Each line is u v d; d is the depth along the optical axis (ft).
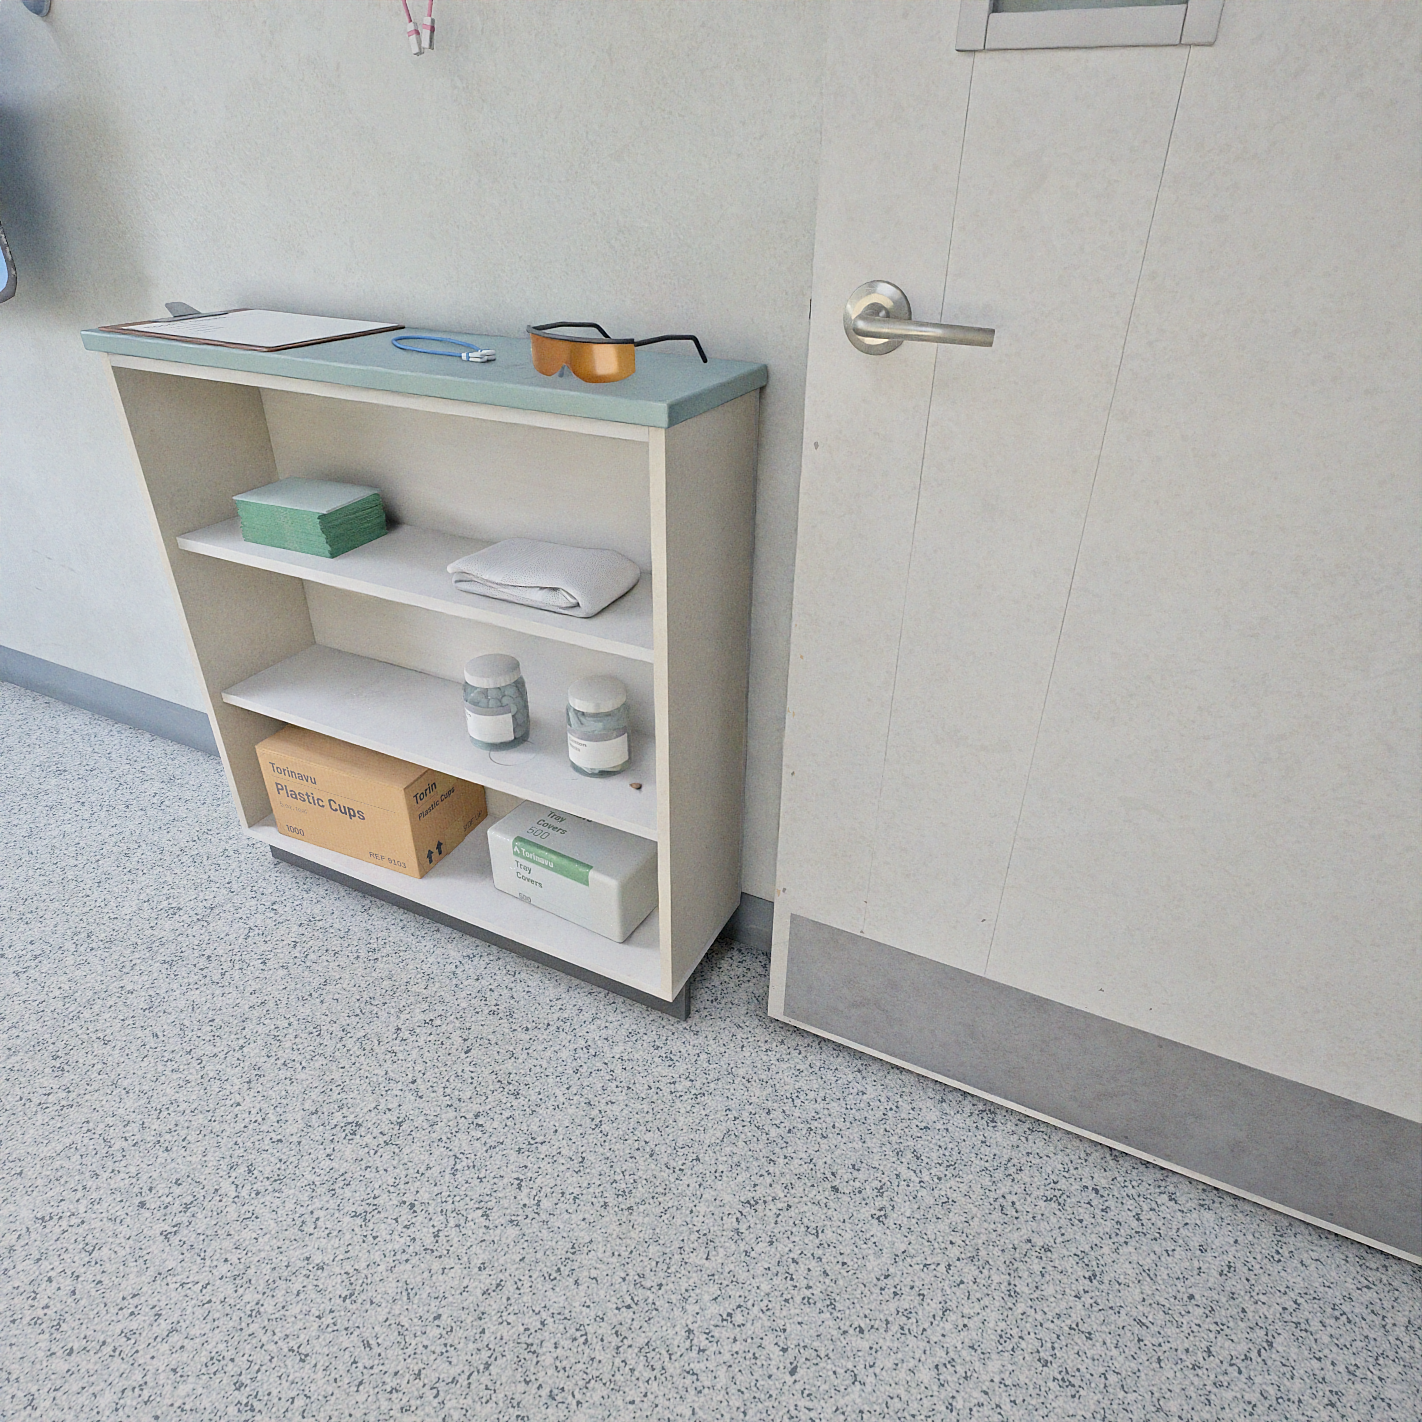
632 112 3.362
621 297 3.700
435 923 5.140
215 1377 3.211
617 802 4.132
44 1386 3.180
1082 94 2.411
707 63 3.181
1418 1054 3.188
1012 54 2.437
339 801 4.914
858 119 2.659
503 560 3.969
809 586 3.403
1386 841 2.918
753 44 3.094
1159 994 3.533
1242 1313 3.442
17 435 5.898
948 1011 4.034
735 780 4.415
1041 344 2.713
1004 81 2.470
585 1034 4.500
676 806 3.839
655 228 3.516
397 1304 3.425
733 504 3.646
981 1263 3.585
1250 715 2.926
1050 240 2.587
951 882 3.722
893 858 3.796
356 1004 4.639
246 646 5.019
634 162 3.439
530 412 3.212
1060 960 3.662
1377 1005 3.173
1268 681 2.857
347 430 4.594
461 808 5.172
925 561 3.166
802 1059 4.392
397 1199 3.771
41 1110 4.098
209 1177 3.841
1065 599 3.016
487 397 3.214
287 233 4.272
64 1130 4.016
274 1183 3.822
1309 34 2.175
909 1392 3.203
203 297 4.677
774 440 3.689
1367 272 2.322
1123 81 2.362
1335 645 2.731
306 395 4.608
